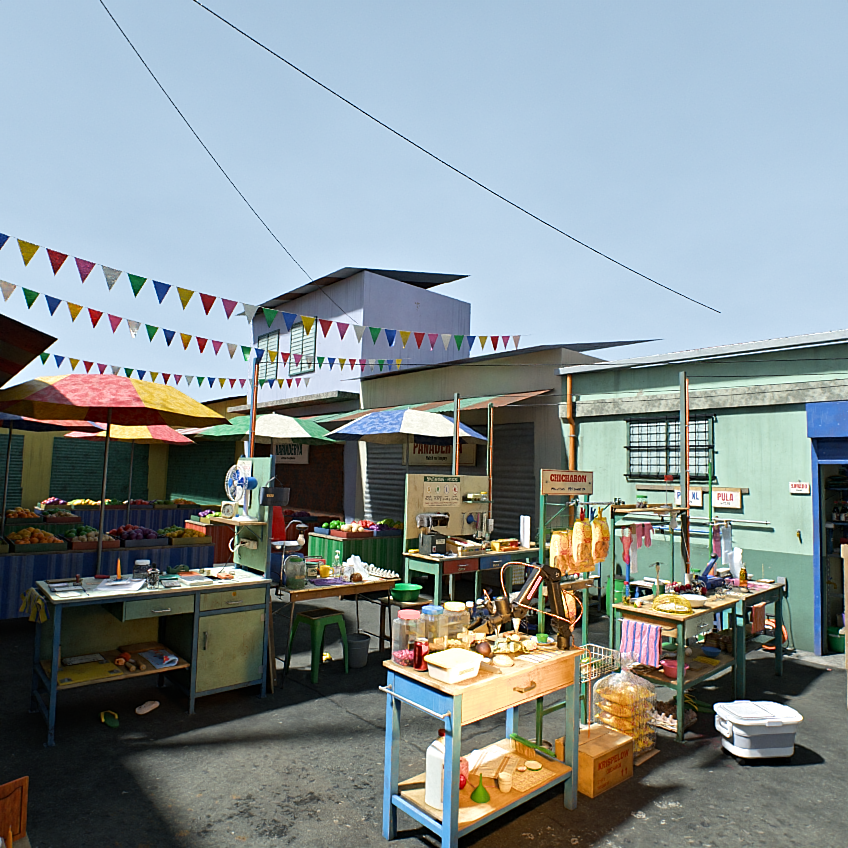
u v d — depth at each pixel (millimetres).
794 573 5490
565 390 7643
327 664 4676
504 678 2382
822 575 5310
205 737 3308
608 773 2881
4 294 5570
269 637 4020
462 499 5982
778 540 5620
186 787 2769
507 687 2418
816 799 2790
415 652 2408
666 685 3523
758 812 2677
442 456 9160
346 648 4497
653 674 3627
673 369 6568
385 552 7496
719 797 2810
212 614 3733
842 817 2631
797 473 5547
